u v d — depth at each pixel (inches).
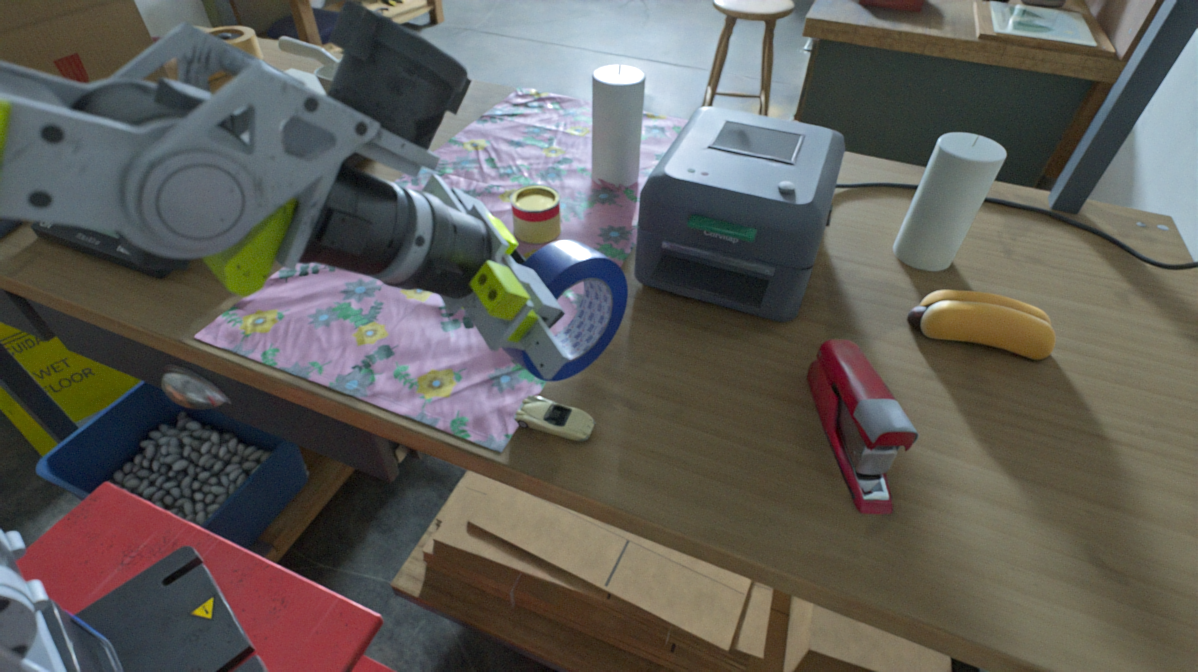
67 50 32.66
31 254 29.69
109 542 17.80
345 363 24.88
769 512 20.45
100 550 17.62
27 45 31.01
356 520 57.41
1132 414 23.91
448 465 62.06
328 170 11.66
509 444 22.21
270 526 50.54
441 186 17.34
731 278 25.52
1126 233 33.27
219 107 9.28
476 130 40.35
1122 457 22.41
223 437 54.95
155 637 15.58
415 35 11.70
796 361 25.60
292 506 51.92
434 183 17.53
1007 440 22.85
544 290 16.44
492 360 25.20
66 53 32.66
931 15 58.71
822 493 21.02
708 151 26.89
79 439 48.96
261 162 10.14
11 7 29.96
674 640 41.73
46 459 47.01
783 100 130.28
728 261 25.69
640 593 42.12
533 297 15.87
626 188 35.25
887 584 18.75
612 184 35.14
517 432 22.61
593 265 19.48
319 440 27.57
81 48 33.24
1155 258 31.63
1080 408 24.08
